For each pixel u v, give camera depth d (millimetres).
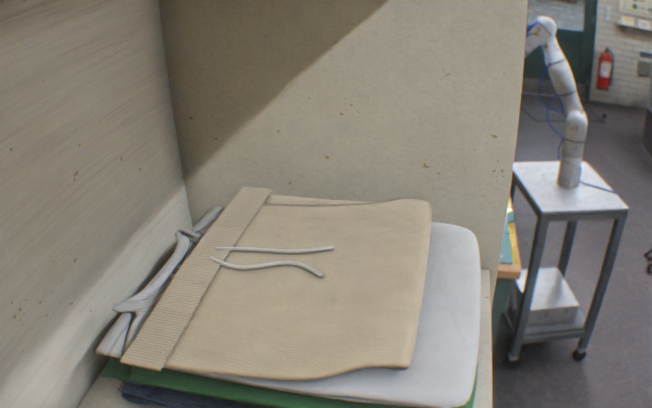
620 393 2241
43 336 454
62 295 483
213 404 489
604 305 2812
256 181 702
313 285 493
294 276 506
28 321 432
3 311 398
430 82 585
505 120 588
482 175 629
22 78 395
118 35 530
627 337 2567
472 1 527
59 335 479
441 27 550
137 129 596
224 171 705
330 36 582
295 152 668
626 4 5273
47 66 426
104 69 516
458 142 615
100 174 533
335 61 597
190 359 420
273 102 639
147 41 590
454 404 385
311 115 638
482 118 593
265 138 667
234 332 445
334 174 672
